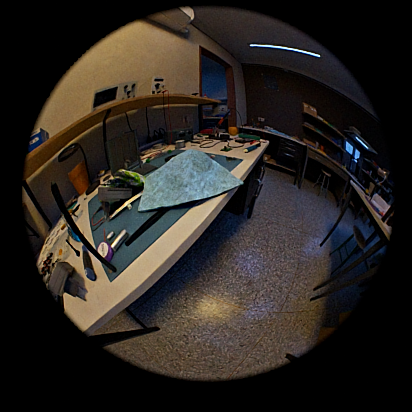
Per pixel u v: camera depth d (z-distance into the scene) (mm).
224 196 214
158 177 218
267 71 919
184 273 709
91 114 116
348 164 710
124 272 88
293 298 339
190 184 186
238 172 289
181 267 751
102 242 103
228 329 264
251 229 1031
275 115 1619
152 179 222
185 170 193
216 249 889
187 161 199
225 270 729
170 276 675
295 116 1338
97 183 276
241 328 252
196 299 526
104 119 240
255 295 507
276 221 1073
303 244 764
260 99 1572
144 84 298
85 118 98
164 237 144
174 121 747
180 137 548
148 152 500
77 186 203
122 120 404
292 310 228
